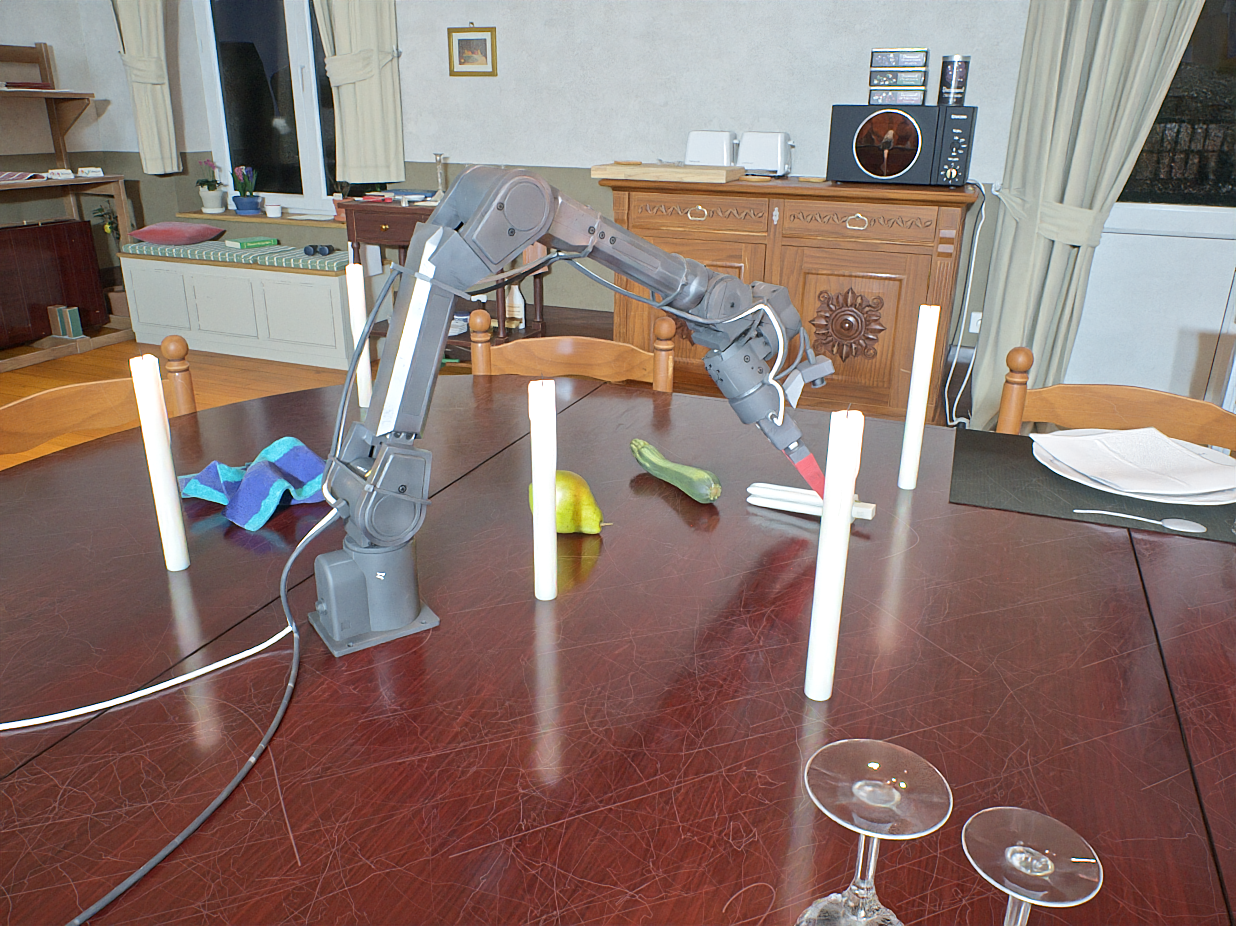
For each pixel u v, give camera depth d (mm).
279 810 632
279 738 704
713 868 589
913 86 3241
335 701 749
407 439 806
